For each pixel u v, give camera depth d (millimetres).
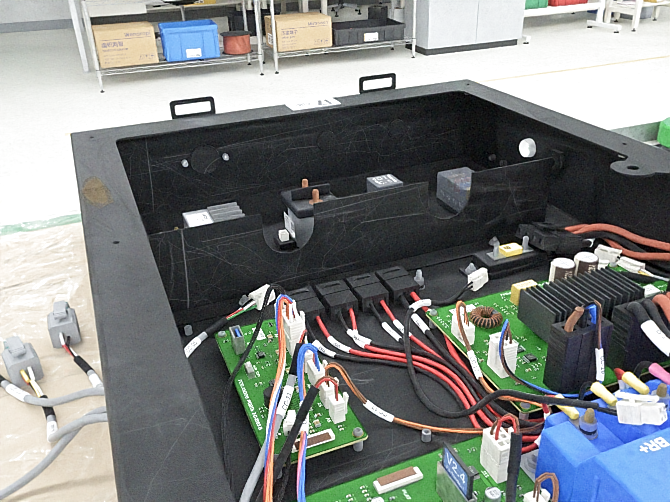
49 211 2711
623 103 3858
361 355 453
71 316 480
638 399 318
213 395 422
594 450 314
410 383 426
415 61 5127
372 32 5051
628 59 4900
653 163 497
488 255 553
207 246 496
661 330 376
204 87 4583
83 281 565
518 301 482
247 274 520
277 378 395
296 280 541
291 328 427
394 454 371
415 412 401
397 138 764
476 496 329
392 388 422
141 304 341
